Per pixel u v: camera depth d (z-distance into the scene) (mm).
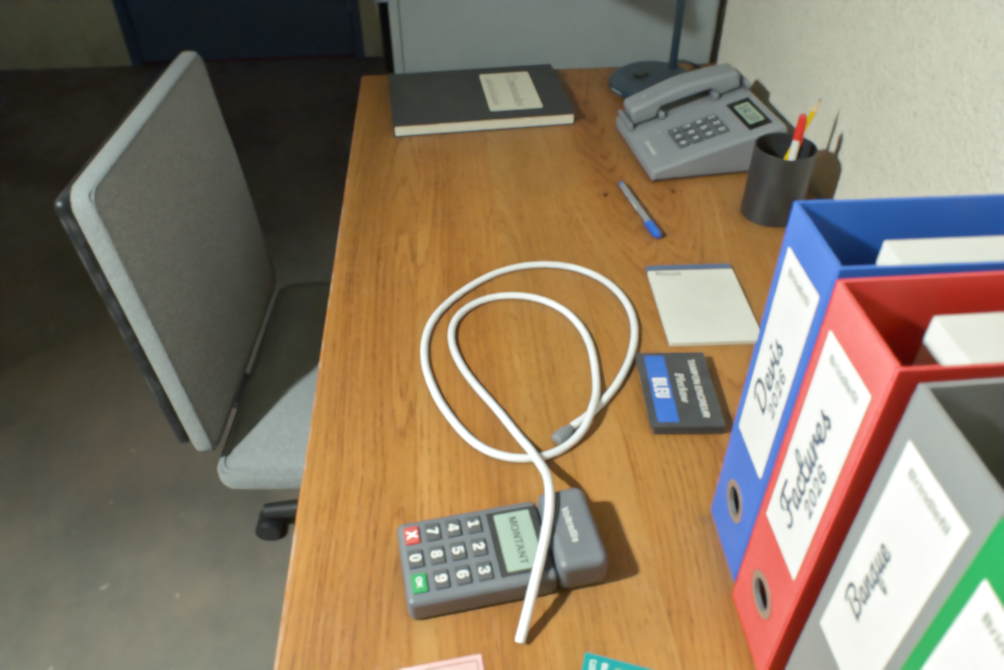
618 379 828
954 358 417
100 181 870
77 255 2340
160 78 1079
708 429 772
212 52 3468
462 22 1443
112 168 900
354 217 1092
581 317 919
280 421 1175
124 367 1961
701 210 1097
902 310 453
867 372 410
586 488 728
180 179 1048
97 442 1770
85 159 2801
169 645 1399
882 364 395
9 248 2372
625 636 617
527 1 1427
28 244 2388
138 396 1881
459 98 1343
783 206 1040
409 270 995
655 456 757
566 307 934
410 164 1207
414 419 797
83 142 2903
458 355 860
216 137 1174
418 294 956
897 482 397
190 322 1044
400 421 795
